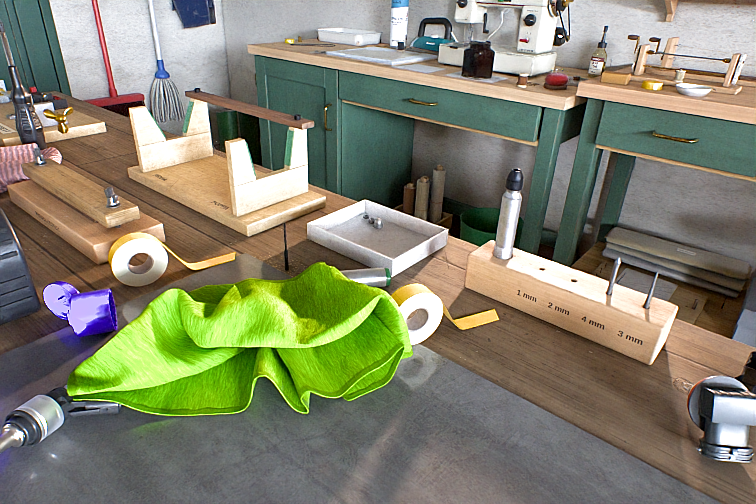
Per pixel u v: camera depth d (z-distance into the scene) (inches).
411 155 89.11
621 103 48.22
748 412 10.24
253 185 19.13
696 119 44.78
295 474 9.91
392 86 64.44
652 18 60.59
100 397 10.79
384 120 80.41
